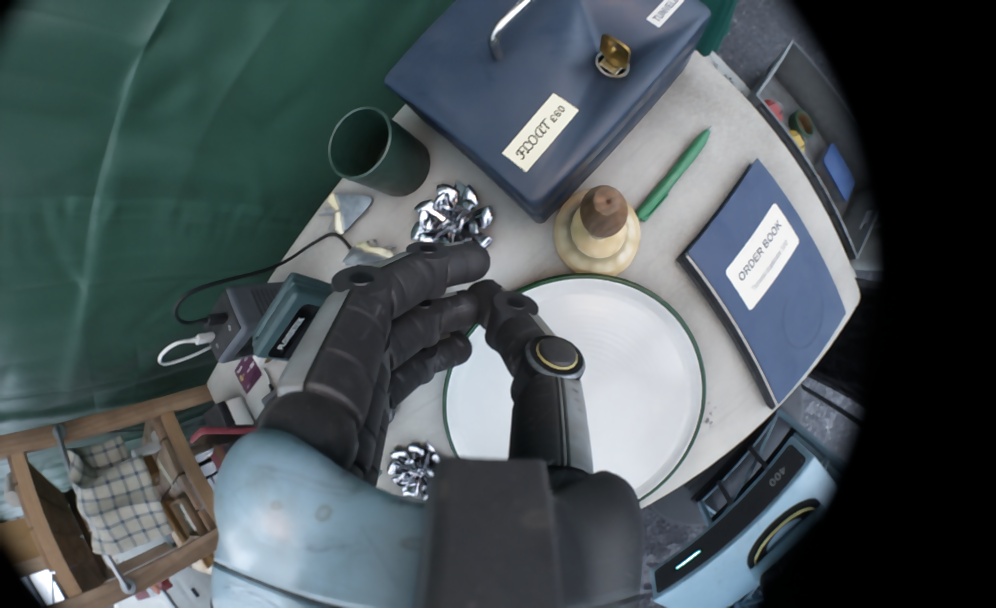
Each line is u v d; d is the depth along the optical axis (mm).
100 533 222
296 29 290
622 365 227
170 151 308
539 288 258
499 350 146
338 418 64
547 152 180
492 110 195
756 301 155
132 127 246
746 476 325
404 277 122
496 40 168
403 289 120
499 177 200
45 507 246
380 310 104
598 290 237
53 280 270
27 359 288
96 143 219
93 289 342
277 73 327
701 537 238
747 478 320
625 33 140
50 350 329
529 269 275
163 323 560
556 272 263
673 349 203
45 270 249
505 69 187
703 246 183
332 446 59
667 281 212
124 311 439
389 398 146
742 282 163
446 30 206
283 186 504
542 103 178
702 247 184
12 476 171
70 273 293
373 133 306
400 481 323
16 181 156
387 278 115
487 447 291
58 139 174
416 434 341
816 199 111
